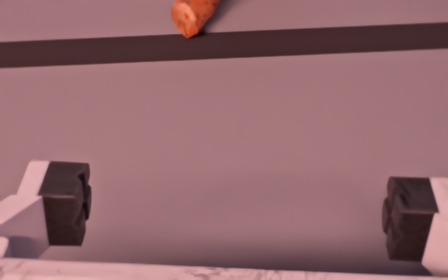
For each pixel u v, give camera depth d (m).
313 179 0.312
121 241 0.303
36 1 0.356
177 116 0.327
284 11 0.348
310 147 0.318
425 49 0.337
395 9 0.347
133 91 0.333
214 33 0.344
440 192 0.203
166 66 0.338
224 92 0.331
